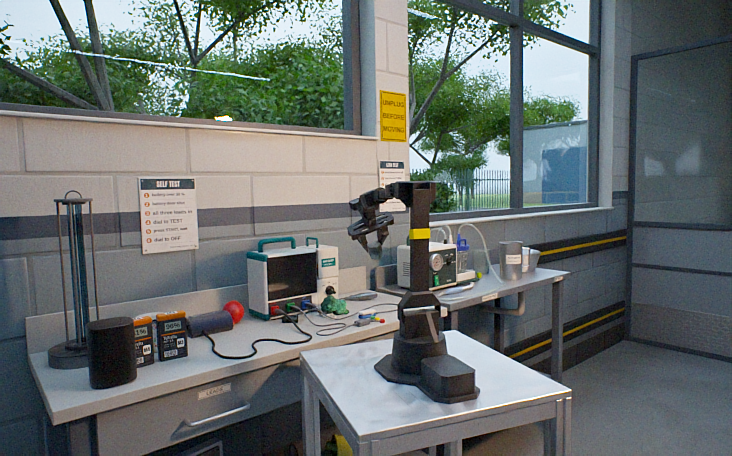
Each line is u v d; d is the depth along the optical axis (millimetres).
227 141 1668
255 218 1749
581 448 2349
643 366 3386
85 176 1391
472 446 2388
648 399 2868
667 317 3723
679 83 4533
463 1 2602
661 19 4170
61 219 1356
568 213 3253
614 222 3738
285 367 1319
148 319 1196
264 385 1279
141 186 1485
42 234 1329
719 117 5407
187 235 1585
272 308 1573
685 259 3608
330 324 1528
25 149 1296
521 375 1099
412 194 1099
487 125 37301
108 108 7589
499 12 2817
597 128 3696
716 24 5164
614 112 3653
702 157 5084
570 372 3306
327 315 1585
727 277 3417
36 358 1266
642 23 3913
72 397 1019
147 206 1499
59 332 1342
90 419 1026
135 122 1454
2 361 1286
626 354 3631
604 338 3721
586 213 3427
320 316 1642
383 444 868
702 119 5024
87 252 1405
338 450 1659
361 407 955
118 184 1448
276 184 1799
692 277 3580
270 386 1291
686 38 4595
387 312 1679
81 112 1462
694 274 3569
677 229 3635
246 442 1765
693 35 4717
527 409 980
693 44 3473
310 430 1278
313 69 8882
